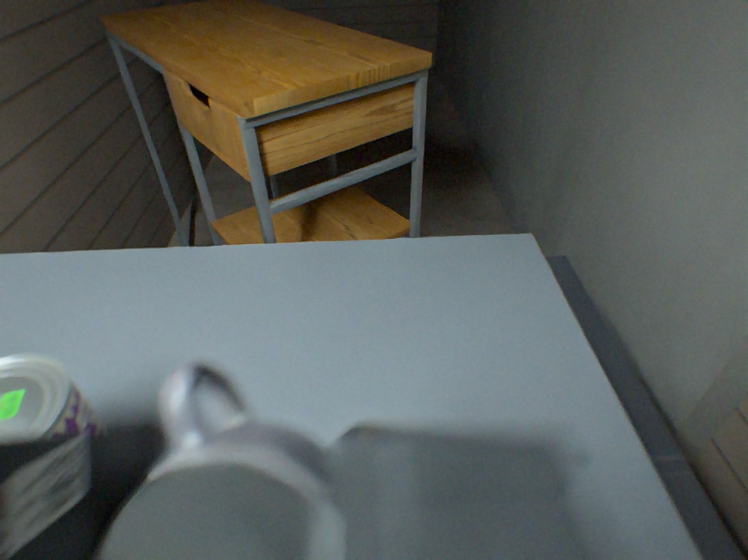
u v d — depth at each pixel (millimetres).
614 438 413
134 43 1328
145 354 502
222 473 155
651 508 367
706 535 355
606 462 397
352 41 1216
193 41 1251
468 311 540
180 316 545
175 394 119
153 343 514
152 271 611
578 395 449
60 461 98
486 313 537
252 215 1533
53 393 323
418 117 1218
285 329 525
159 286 588
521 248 630
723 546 349
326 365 484
